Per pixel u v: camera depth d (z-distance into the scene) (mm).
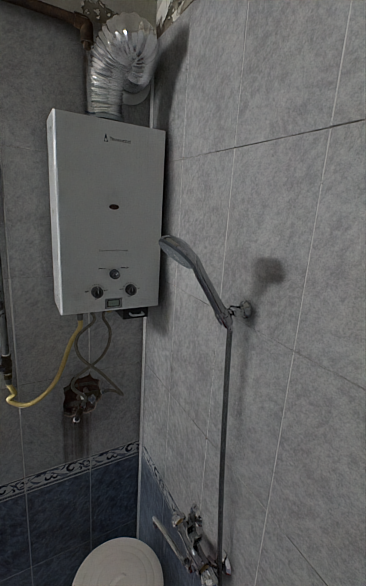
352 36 457
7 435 1123
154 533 1366
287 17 556
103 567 1147
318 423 558
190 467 1015
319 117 514
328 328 526
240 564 803
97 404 1274
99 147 874
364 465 487
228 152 730
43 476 1236
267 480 688
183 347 1000
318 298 539
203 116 810
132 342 1281
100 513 1428
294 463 615
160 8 993
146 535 1467
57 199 856
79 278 940
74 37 920
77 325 1148
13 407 1109
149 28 810
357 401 490
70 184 862
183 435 1044
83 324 1158
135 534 1575
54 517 1311
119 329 1237
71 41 919
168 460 1172
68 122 821
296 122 555
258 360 687
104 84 863
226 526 849
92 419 1280
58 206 861
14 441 1142
